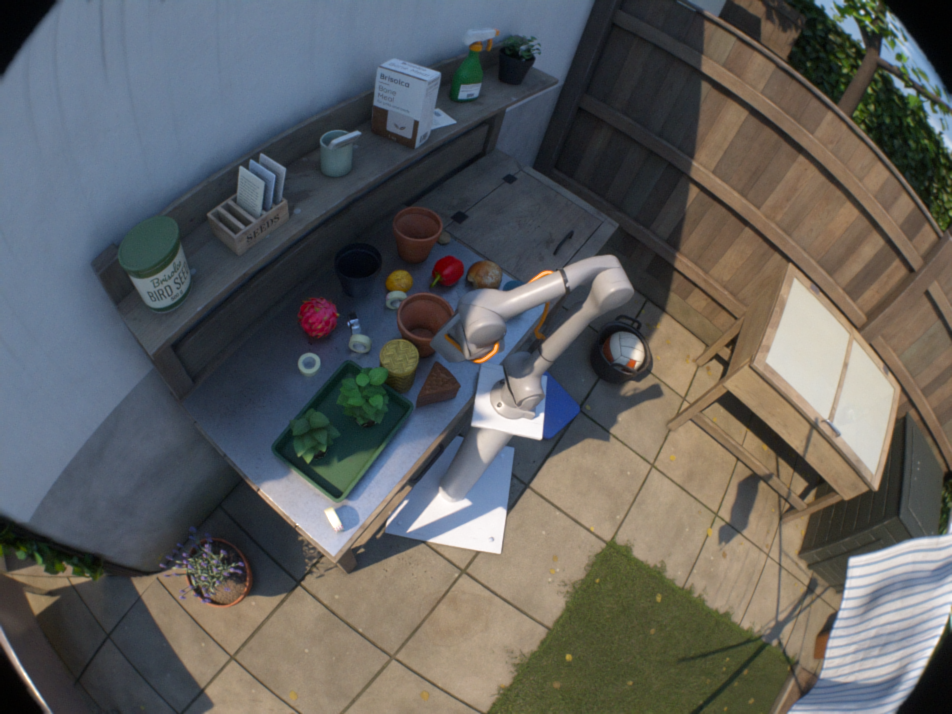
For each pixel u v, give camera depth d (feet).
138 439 3.320
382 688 4.811
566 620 5.654
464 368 3.980
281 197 2.550
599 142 7.110
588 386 7.519
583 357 7.771
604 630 5.662
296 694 4.508
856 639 1.336
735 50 4.502
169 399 3.486
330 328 3.777
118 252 1.880
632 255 8.320
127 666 3.907
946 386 4.703
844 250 5.329
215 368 3.532
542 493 6.523
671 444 7.299
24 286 1.551
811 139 4.555
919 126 11.590
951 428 4.873
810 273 5.945
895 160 14.756
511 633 5.477
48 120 1.130
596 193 7.875
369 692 4.748
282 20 2.047
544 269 4.699
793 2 12.823
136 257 1.896
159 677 4.024
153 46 1.444
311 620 5.082
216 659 4.464
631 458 7.045
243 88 2.234
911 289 4.435
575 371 7.607
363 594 5.401
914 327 4.911
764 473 6.609
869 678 1.000
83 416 2.528
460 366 3.982
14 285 1.466
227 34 1.808
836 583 6.184
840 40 12.372
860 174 4.350
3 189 1.068
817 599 6.250
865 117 14.940
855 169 4.370
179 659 4.286
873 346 5.705
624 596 5.952
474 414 3.664
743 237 6.562
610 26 5.342
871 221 4.653
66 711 1.874
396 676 4.932
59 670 2.601
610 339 7.399
